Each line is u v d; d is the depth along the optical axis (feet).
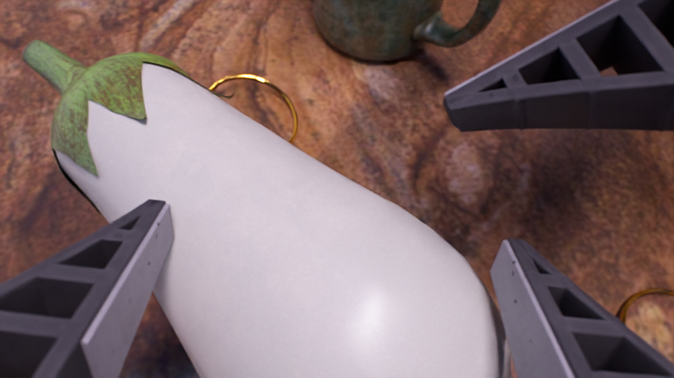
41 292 0.275
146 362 0.727
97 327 0.246
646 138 0.972
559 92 0.302
